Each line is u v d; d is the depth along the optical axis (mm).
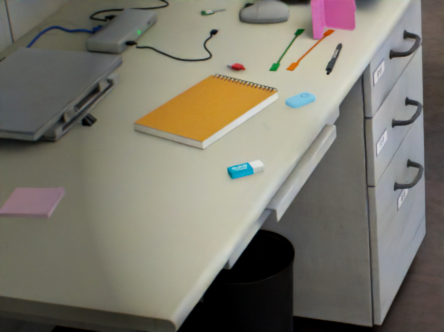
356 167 2698
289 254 2757
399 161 2883
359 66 2414
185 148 2133
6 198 2001
